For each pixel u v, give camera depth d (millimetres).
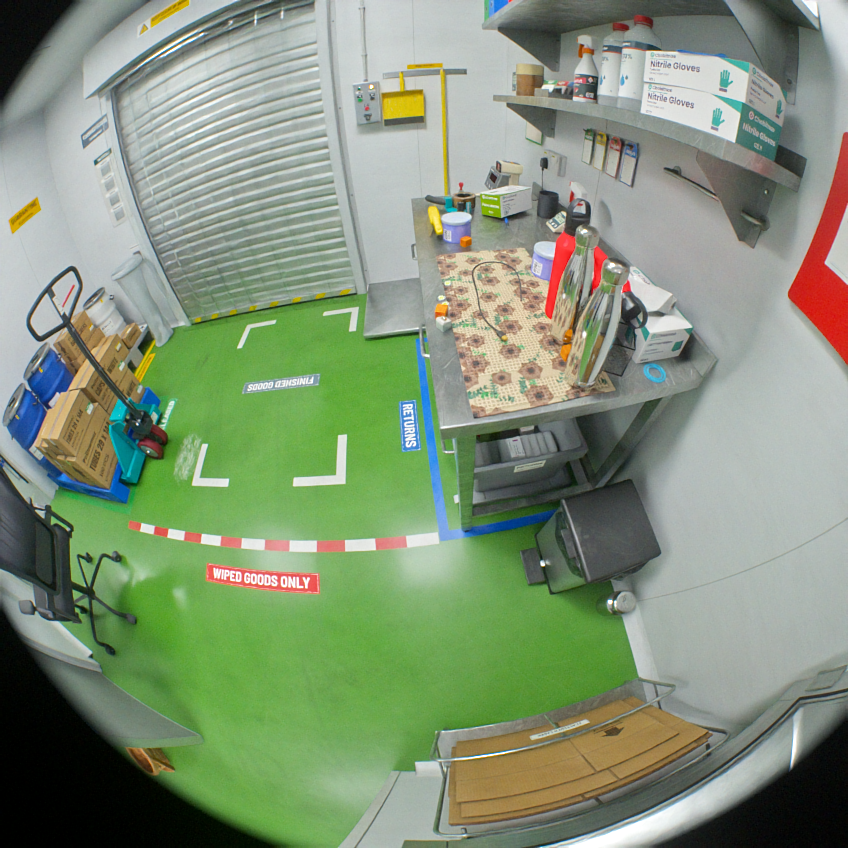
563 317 622
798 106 214
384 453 1449
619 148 769
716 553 552
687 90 314
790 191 316
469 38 1292
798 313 363
